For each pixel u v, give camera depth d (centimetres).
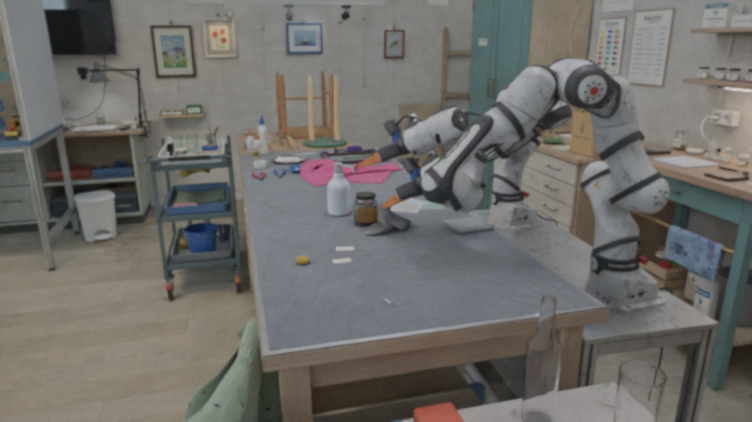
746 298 239.0
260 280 133.9
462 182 138.1
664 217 314.7
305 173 240.3
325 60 512.4
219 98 498.4
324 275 136.5
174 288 338.5
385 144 551.4
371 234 164.1
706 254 235.3
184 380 245.8
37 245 412.6
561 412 109.9
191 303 318.8
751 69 254.3
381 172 242.6
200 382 244.3
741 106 272.4
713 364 235.3
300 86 513.5
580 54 383.0
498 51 411.5
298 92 514.7
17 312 309.2
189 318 301.4
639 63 336.9
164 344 275.4
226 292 332.6
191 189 365.8
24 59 341.0
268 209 191.1
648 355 262.8
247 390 107.3
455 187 136.3
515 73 388.9
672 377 245.5
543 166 323.7
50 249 362.2
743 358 259.6
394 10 515.0
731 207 220.5
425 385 160.5
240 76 497.4
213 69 489.9
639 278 149.2
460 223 173.0
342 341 106.4
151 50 472.7
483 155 143.8
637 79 339.7
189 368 254.9
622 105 132.3
